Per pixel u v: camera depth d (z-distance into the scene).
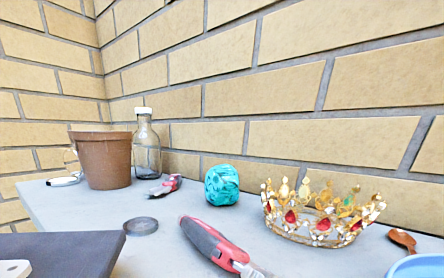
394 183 0.250
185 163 0.506
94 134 0.344
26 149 0.572
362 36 0.232
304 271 0.175
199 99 0.418
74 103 0.624
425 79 0.210
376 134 0.248
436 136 0.215
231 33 0.334
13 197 0.579
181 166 0.520
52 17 0.531
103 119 0.702
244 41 0.323
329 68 0.262
